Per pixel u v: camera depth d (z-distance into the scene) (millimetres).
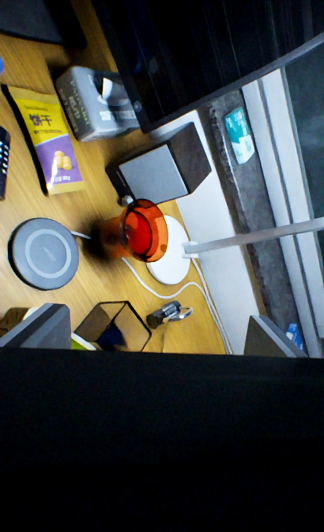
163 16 372
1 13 419
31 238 422
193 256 664
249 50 353
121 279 560
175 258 656
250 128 656
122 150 576
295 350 97
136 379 53
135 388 50
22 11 438
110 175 538
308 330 871
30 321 96
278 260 756
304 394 55
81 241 497
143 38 392
